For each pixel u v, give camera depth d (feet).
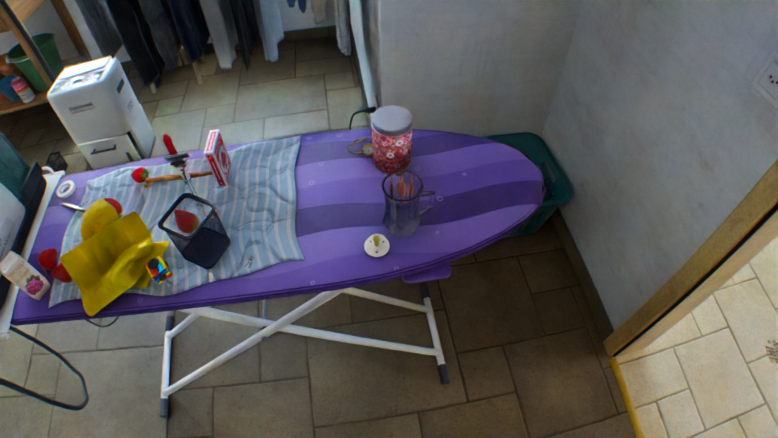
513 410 4.259
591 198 4.710
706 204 2.911
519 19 4.213
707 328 4.717
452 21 4.147
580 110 4.637
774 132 2.153
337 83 7.636
